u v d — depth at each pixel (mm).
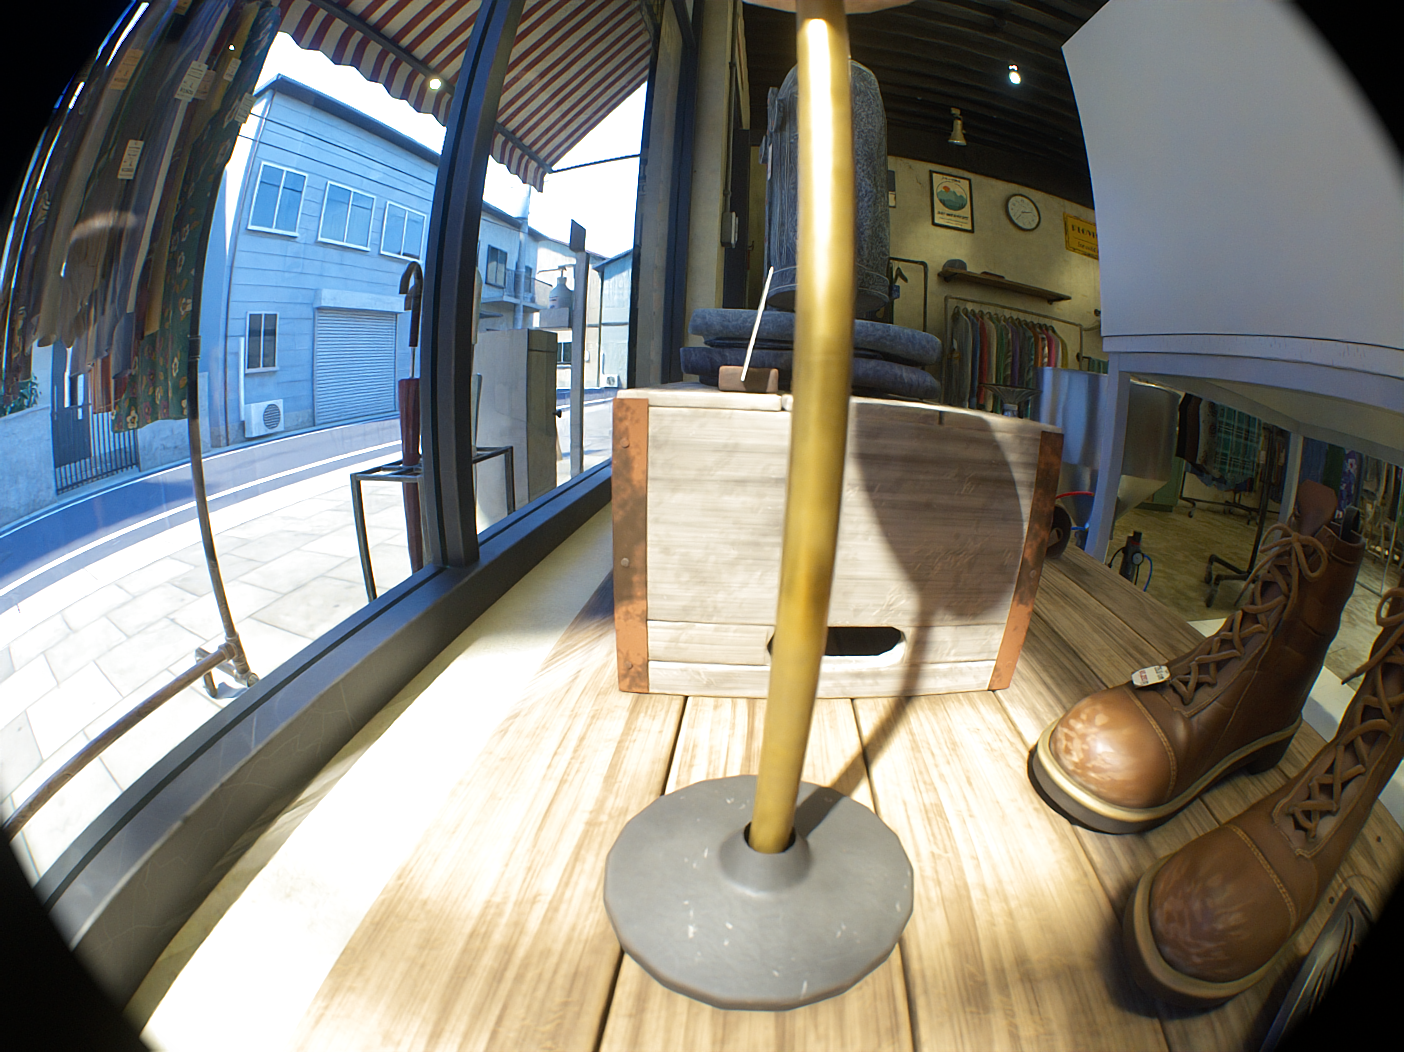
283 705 212
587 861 198
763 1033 113
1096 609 470
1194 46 211
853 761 277
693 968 135
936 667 334
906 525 308
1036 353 2939
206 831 116
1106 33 397
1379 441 328
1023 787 236
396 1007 94
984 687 339
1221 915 66
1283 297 276
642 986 134
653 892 170
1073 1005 91
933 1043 97
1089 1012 83
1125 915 117
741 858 174
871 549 312
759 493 304
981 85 2138
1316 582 141
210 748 154
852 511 306
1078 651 385
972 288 3371
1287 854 64
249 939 90
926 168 3139
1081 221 3049
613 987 137
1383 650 62
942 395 3305
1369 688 67
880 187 898
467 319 407
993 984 118
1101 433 1023
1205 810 165
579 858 199
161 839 84
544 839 208
